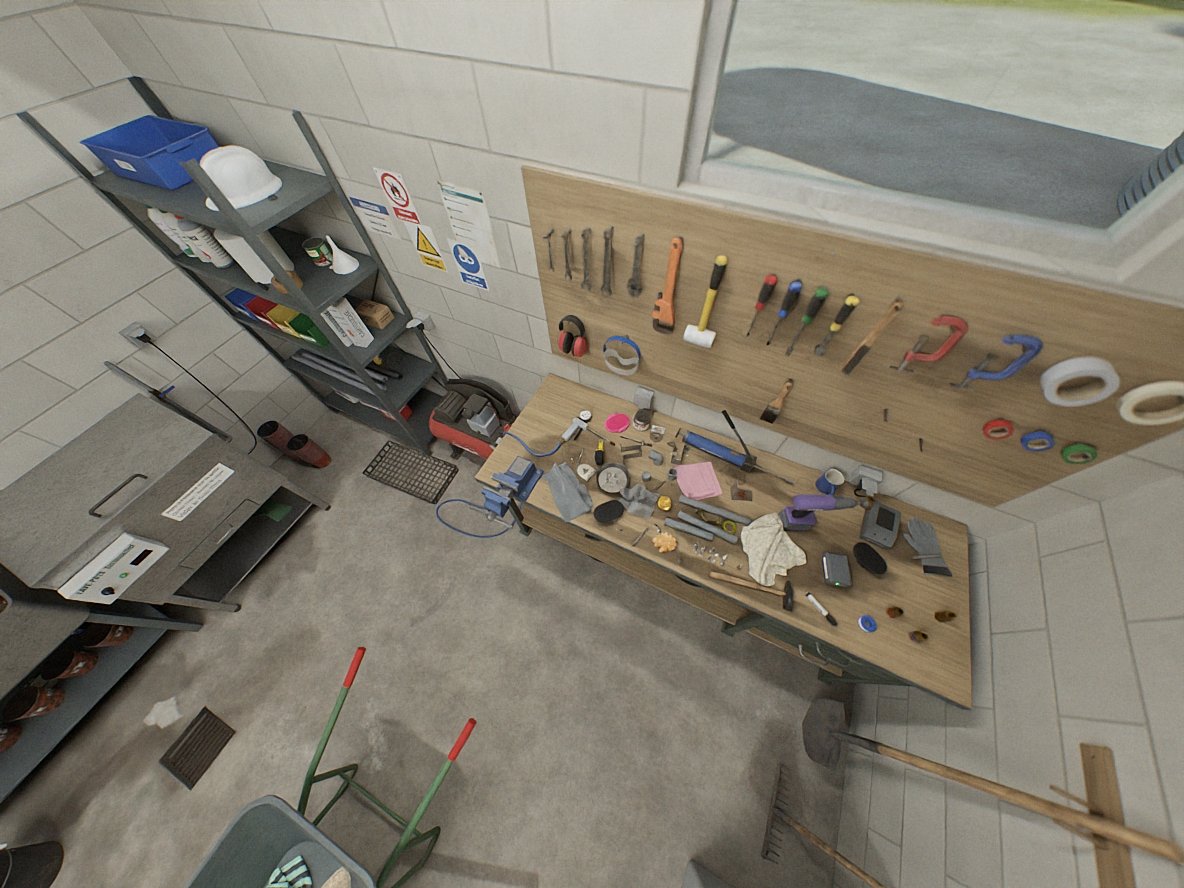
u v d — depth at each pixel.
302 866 1.442
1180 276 0.752
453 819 1.769
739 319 1.241
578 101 0.970
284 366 2.558
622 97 0.923
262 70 1.317
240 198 1.444
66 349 1.733
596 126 0.998
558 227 1.267
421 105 1.164
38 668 1.955
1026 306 0.881
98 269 1.733
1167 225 0.740
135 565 1.657
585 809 1.779
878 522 1.494
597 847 1.712
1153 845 0.807
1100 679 1.033
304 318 2.049
